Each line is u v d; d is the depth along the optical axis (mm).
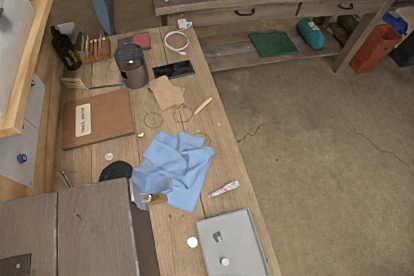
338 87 1824
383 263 1153
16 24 317
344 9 1273
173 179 640
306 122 1641
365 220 1278
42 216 353
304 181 1415
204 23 1176
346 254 1184
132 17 2286
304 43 1832
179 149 660
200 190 630
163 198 479
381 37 1574
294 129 1610
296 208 1329
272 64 1939
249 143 1552
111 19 1067
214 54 1732
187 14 1104
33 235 337
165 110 765
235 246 554
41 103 650
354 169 1452
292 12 1226
